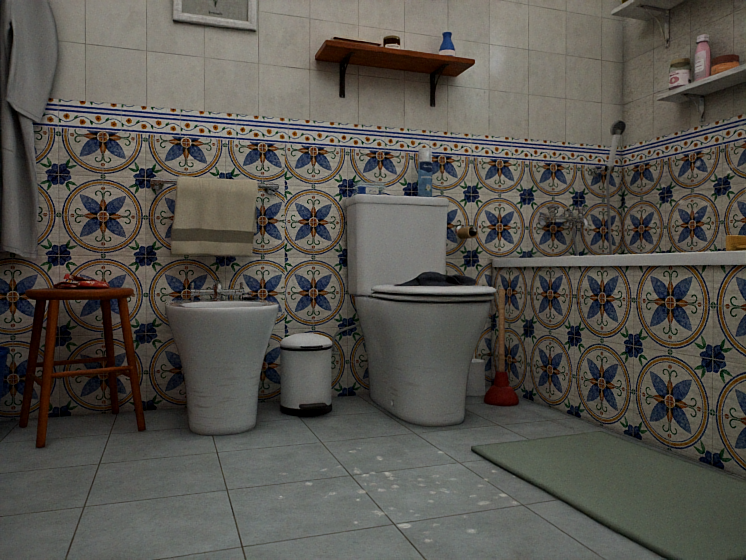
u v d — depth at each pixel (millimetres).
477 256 2594
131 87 2129
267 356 2298
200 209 2121
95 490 1376
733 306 1495
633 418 1817
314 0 2345
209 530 1166
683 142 2505
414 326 1872
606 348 1928
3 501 1311
